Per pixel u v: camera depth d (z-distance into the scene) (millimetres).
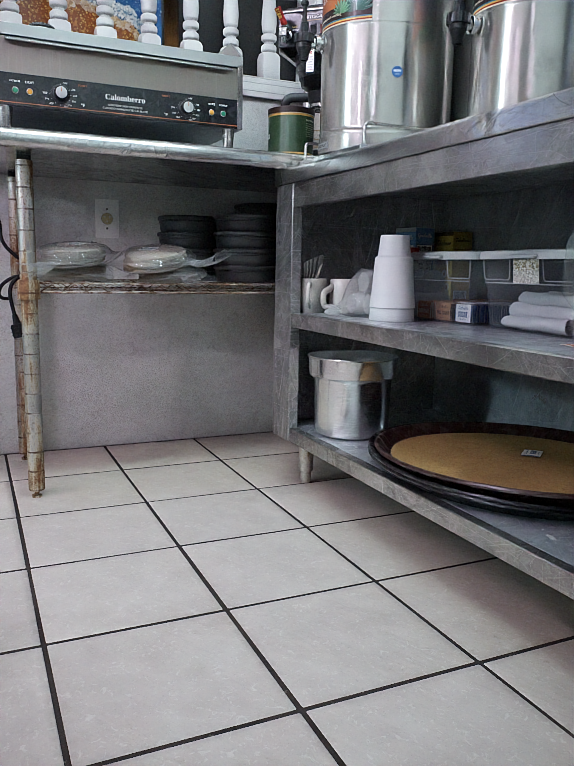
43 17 2236
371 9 1571
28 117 1735
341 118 1637
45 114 1696
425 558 1478
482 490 1241
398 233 2036
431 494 1366
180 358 2394
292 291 1847
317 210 1942
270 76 2385
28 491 1858
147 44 1705
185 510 1738
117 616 1209
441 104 1654
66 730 911
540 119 1017
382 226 2035
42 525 1620
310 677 1040
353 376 1728
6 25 1574
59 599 1266
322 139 1693
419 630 1182
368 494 1889
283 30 1953
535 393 1804
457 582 1367
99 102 1681
